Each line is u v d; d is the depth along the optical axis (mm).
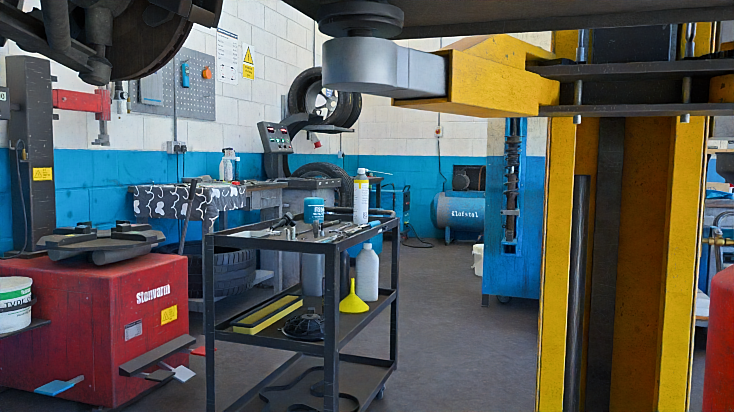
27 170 2485
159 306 2428
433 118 7011
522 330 3374
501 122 3748
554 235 1201
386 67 684
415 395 2434
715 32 1130
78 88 2936
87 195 3028
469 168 6782
